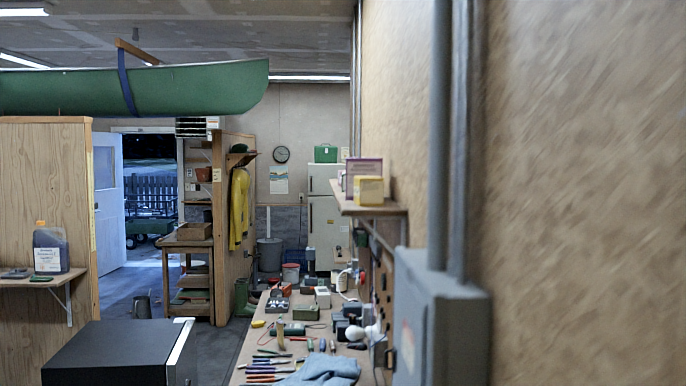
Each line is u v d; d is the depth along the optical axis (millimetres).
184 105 3845
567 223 528
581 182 500
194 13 3474
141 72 3621
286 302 2879
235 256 5529
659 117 381
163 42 4444
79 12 3405
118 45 3464
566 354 527
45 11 3123
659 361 379
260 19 3647
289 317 2630
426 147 1215
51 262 2594
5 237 2732
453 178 840
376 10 2212
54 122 2682
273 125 7286
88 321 2807
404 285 962
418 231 1309
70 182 2723
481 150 809
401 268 1022
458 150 831
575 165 512
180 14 3499
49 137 2692
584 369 490
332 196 6692
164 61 5441
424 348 789
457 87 822
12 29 3855
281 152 7313
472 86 784
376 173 1703
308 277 3054
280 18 3618
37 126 2682
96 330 2470
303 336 2365
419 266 922
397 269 1045
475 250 839
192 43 4497
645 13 396
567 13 525
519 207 656
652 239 390
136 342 2329
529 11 620
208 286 5160
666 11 370
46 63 5382
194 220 7328
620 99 433
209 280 4875
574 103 513
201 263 6030
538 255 599
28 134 2683
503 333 710
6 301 2768
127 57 5177
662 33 376
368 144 2555
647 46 394
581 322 498
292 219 7411
